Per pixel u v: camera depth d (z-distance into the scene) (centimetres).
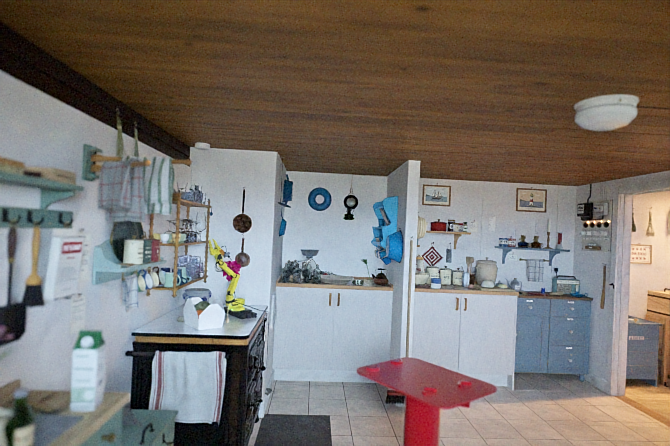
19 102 135.7
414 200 336.3
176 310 289.0
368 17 116.6
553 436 294.4
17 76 135.8
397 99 186.5
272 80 169.6
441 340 377.1
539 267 438.3
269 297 324.6
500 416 323.6
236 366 232.0
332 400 339.6
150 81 177.4
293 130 253.3
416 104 192.2
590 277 417.4
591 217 414.6
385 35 126.6
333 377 381.5
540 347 407.6
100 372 129.3
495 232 441.5
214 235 322.6
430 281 411.8
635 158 289.6
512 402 352.5
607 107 168.9
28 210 139.8
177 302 303.6
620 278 380.5
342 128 242.9
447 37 126.1
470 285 385.0
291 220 429.8
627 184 373.2
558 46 128.7
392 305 376.0
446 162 338.7
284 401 333.2
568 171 355.3
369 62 147.2
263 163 324.9
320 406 326.9
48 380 157.4
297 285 368.4
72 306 169.7
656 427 316.6
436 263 436.1
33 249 139.2
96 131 183.3
